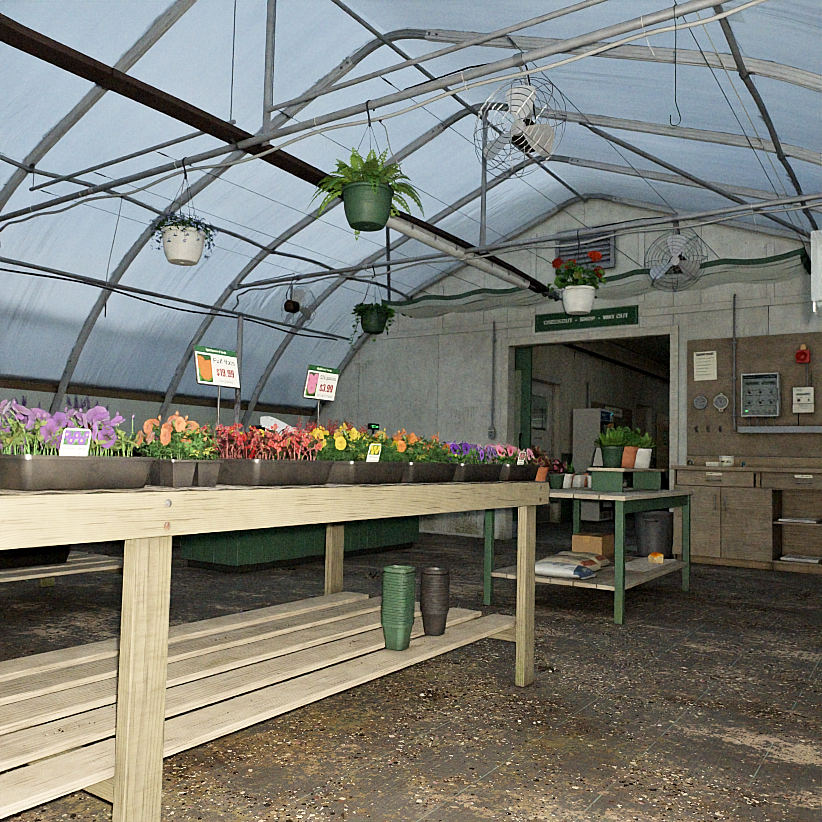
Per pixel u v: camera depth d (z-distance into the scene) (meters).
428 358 9.240
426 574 2.716
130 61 4.785
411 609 2.502
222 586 5.042
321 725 2.463
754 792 2.031
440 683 2.959
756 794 2.019
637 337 7.855
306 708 2.626
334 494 1.944
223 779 2.034
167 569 1.559
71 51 3.290
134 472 1.489
